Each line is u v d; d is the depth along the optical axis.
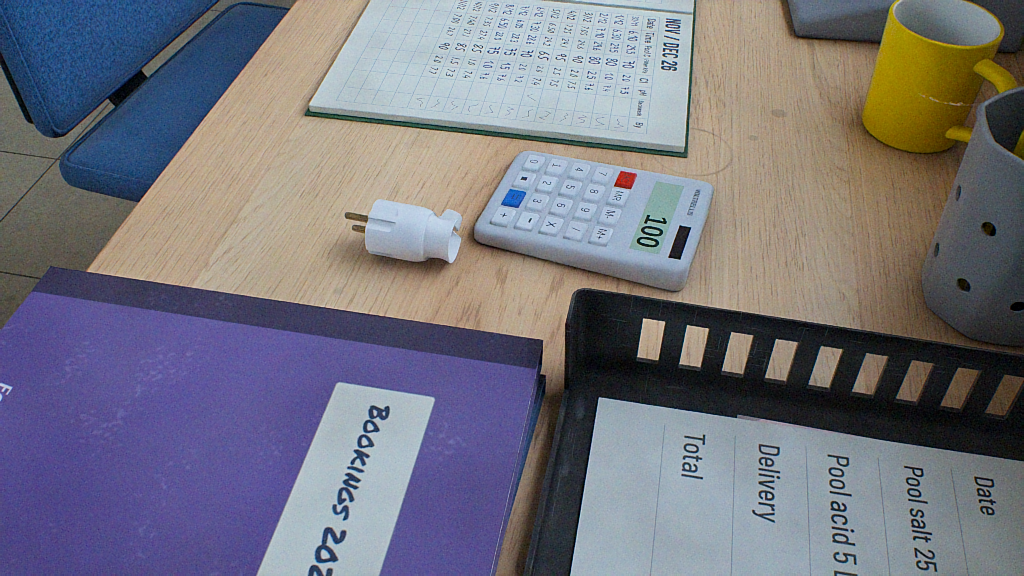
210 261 0.627
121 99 1.354
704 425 0.526
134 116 1.235
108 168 1.172
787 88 0.791
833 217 0.669
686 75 0.788
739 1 0.901
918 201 0.684
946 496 0.494
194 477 0.459
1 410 0.487
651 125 0.734
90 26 1.188
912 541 0.474
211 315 0.539
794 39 0.850
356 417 0.488
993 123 0.561
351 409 0.491
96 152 1.188
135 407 0.490
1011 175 0.511
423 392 0.500
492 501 0.452
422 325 0.535
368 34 0.830
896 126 0.717
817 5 0.848
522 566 0.470
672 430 0.523
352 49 0.811
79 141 1.214
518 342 0.527
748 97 0.780
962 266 0.564
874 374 0.564
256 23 1.421
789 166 0.712
